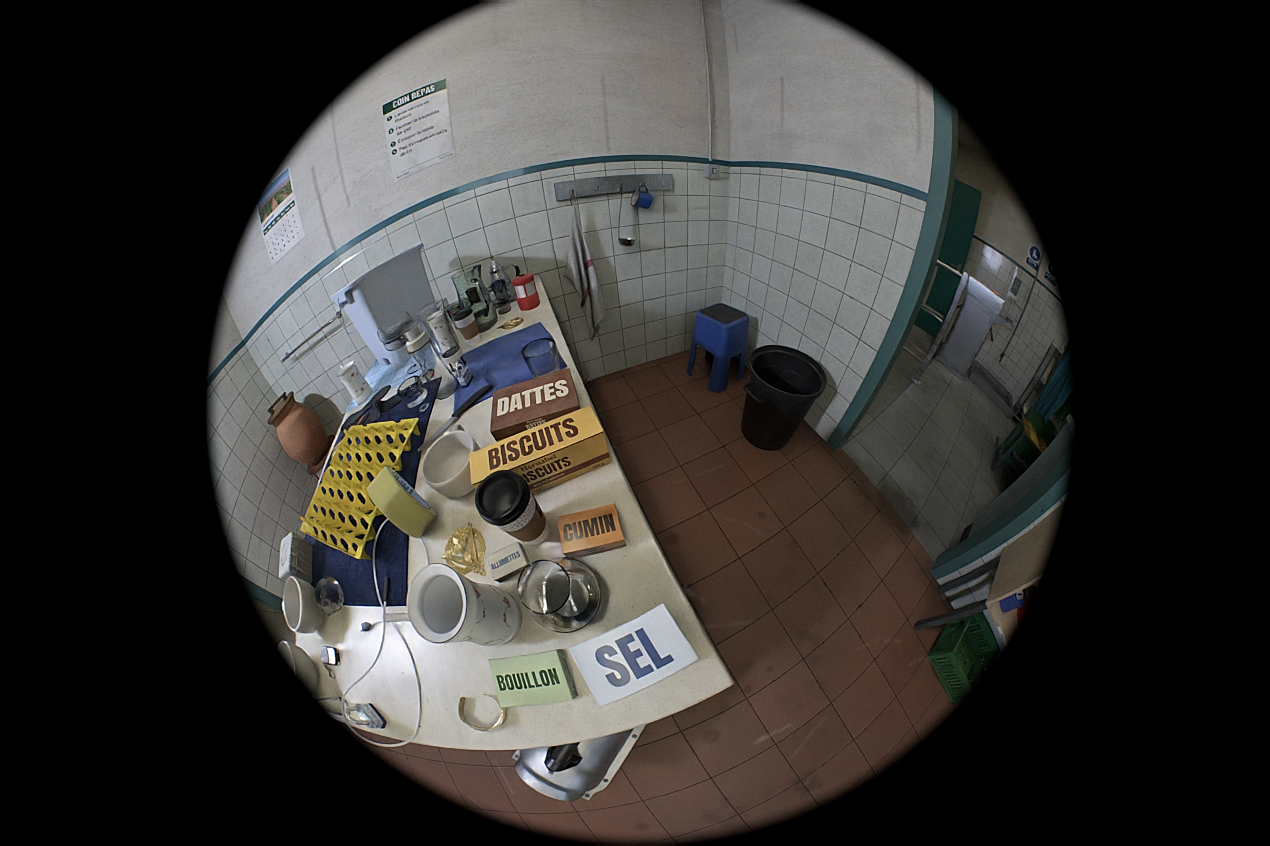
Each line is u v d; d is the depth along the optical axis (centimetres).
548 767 19.7
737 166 105.5
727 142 99.3
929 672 31.6
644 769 35.9
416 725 10.0
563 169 87.8
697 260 146.6
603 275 131.9
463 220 84.3
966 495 82.2
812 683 51.3
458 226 84.9
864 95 29.4
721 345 138.7
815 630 66.0
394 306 59.3
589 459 37.1
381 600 21.8
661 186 106.8
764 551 92.6
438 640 13.2
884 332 77.6
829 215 77.6
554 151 80.7
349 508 28.3
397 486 25.9
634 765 37.3
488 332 75.4
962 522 73.0
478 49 28.8
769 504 106.8
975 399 134.2
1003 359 122.0
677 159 100.5
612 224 115.0
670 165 102.0
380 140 38.6
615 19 34.3
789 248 105.8
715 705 53.2
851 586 74.2
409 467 39.6
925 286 56.1
